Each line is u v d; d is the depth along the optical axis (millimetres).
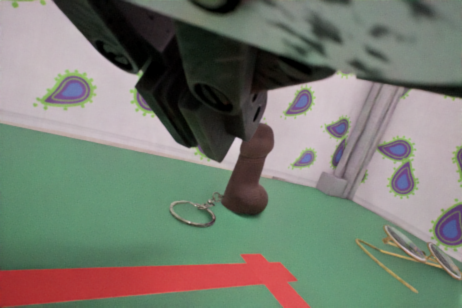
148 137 287
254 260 154
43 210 129
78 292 93
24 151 181
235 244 164
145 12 62
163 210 172
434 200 353
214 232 169
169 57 68
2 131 199
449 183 343
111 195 167
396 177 398
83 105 248
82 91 244
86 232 125
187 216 176
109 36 56
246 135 87
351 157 425
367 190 424
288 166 400
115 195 169
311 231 233
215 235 166
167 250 134
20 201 129
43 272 96
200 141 85
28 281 91
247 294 124
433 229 345
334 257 198
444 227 336
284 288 139
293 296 135
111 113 262
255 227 199
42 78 225
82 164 195
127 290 102
